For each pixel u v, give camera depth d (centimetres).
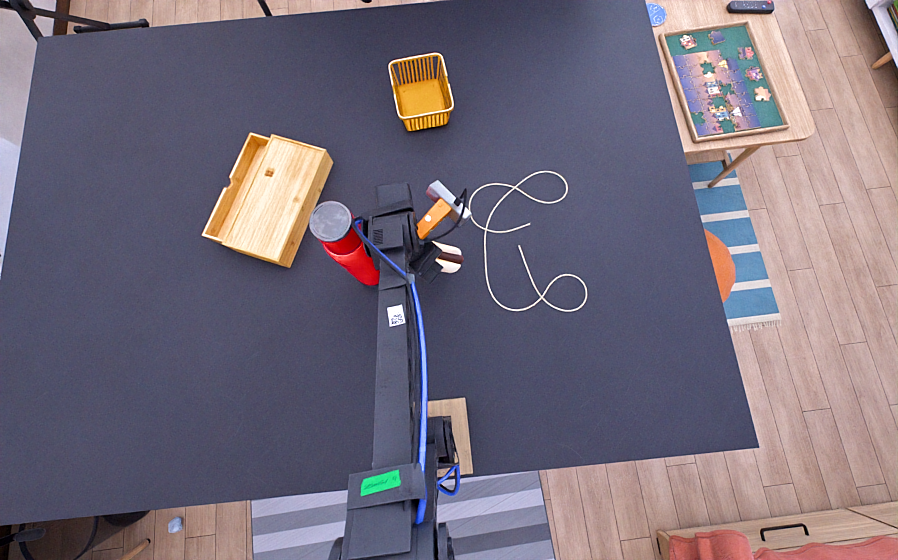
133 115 96.9
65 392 82.5
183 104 97.4
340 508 145.7
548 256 87.8
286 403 81.5
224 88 98.3
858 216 169.0
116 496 77.9
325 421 80.6
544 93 96.9
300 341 84.2
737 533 112.7
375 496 26.6
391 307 40.7
